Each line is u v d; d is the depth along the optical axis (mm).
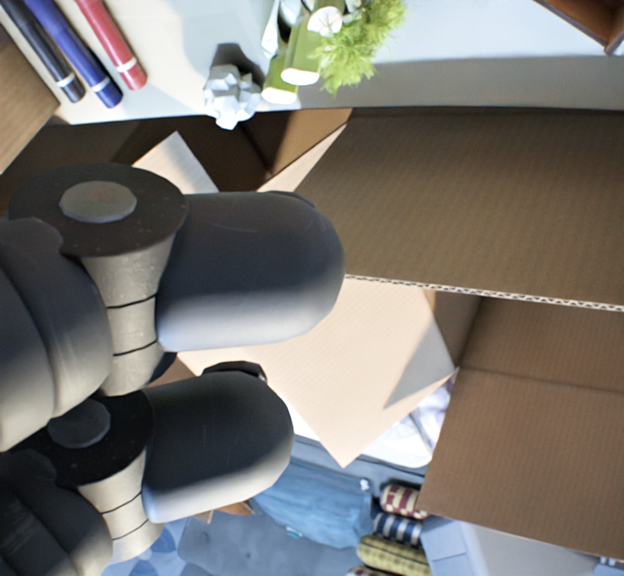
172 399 84
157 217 68
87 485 72
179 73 479
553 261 328
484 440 731
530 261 334
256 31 411
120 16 451
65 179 72
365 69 227
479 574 1349
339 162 478
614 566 1890
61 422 78
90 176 73
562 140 405
